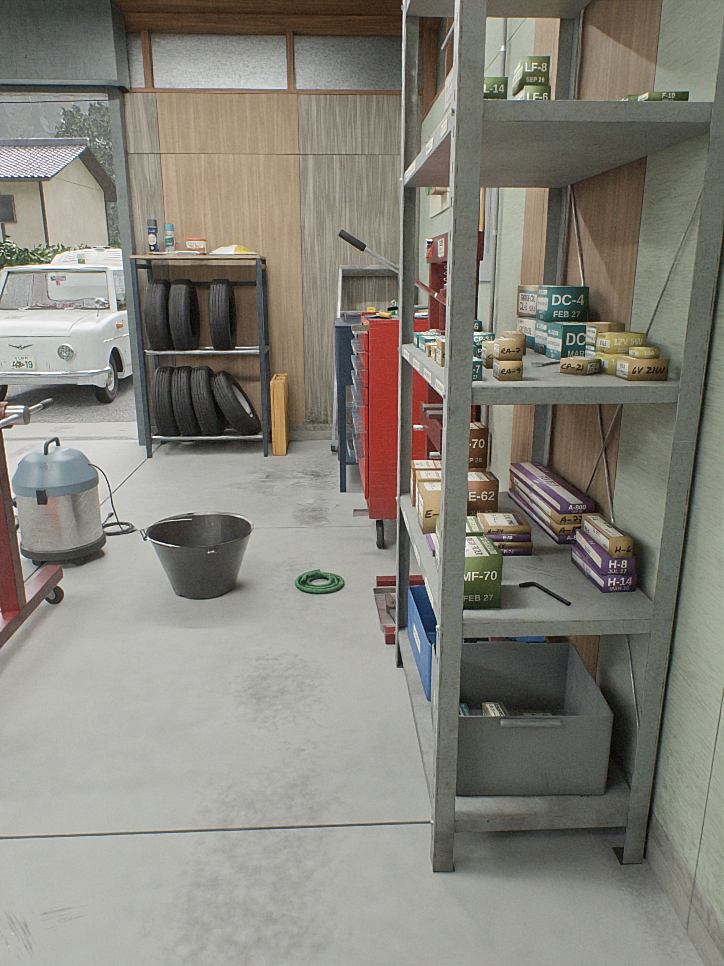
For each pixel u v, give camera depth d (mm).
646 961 1252
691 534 1264
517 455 2429
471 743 1444
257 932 1309
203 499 3864
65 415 6246
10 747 1826
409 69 1782
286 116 4662
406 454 2053
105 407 6640
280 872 1441
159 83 4650
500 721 1423
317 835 1536
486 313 2870
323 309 5008
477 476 1847
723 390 1155
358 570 2924
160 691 2072
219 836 1534
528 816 1424
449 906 1362
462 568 1261
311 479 4242
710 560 1202
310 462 4632
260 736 1868
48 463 2843
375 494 3039
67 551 2905
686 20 1255
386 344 2869
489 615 1327
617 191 1563
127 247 4740
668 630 1314
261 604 2622
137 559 3043
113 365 6898
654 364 1242
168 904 1367
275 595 2695
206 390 4645
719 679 1180
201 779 1708
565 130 1138
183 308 4480
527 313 1836
